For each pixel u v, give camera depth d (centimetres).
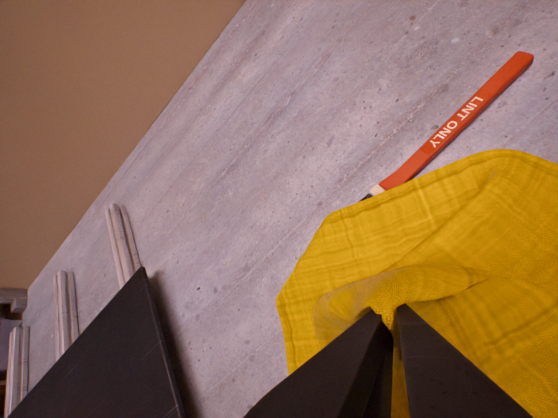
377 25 24.5
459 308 11.0
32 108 34.9
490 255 14.9
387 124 21.4
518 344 10.9
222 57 37.4
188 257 30.0
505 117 17.2
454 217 15.6
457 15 20.7
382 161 20.8
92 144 41.2
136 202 39.5
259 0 36.2
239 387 22.3
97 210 45.9
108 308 31.2
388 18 24.1
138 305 28.3
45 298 47.8
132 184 41.7
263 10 35.0
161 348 24.7
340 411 5.5
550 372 12.3
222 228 28.4
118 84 37.6
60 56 32.8
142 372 25.2
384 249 18.7
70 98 36.1
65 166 41.5
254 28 35.1
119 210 39.8
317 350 19.5
